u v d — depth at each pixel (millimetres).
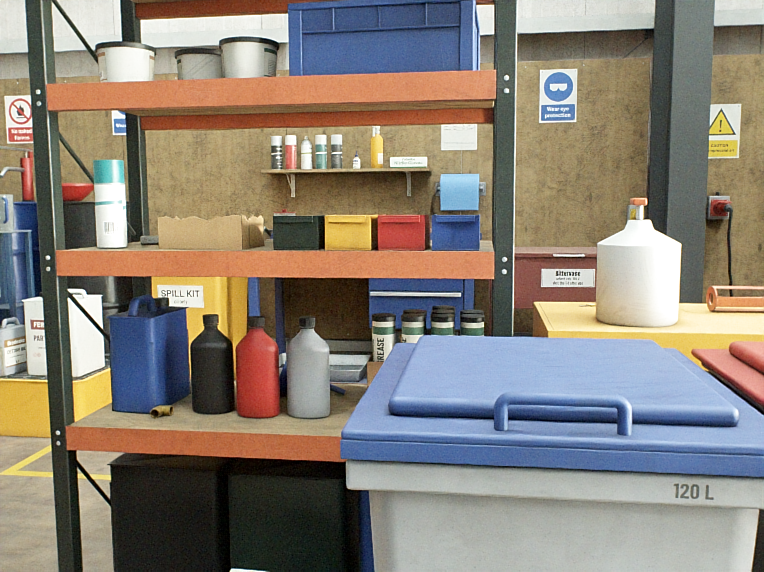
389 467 854
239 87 1498
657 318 1492
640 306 1491
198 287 3917
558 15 4336
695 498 809
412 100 1453
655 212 4175
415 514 883
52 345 1621
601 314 1555
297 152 4423
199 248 1622
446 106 1819
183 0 1924
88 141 4600
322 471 1720
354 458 850
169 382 1790
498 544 875
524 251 3743
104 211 1640
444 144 4294
